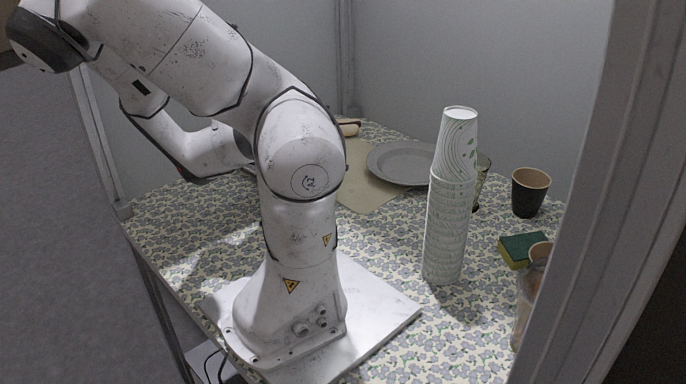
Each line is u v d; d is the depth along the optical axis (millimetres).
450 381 680
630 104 148
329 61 1407
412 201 1090
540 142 1052
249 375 702
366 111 1475
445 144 712
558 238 193
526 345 232
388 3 1224
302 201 528
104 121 1006
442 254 817
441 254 818
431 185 774
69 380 1626
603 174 166
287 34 1259
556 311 208
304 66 1349
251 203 1103
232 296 824
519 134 1088
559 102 974
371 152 1214
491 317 783
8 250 2300
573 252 189
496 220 1017
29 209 2636
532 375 236
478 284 853
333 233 687
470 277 870
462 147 702
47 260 2230
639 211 159
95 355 1734
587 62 887
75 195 2753
